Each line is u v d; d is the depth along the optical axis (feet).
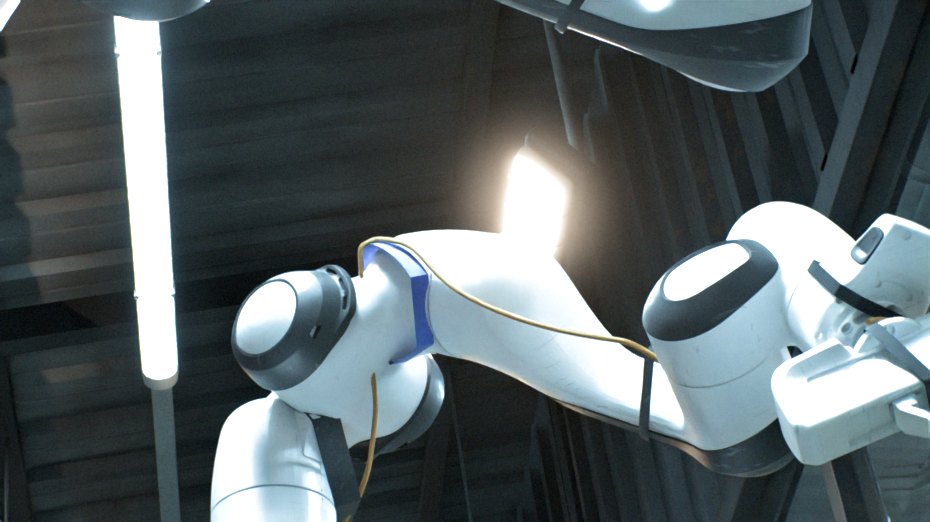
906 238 5.118
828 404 4.901
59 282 14.457
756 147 10.727
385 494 17.803
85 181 13.725
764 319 5.331
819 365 5.026
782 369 5.025
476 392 16.942
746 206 10.759
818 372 5.019
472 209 14.743
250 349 6.014
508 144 14.522
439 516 17.892
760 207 5.603
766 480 11.101
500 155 14.568
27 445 15.849
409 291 5.976
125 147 12.026
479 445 17.471
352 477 6.169
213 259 14.676
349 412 6.149
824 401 4.915
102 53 12.975
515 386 17.014
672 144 12.502
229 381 15.851
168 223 12.598
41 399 15.454
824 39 9.529
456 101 14.017
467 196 14.625
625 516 14.060
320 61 13.396
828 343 5.046
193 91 13.321
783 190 10.031
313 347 5.967
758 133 10.389
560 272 5.915
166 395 14.144
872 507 9.561
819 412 4.884
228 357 15.612
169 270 12.892
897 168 9.188
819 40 9.602
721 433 5.451
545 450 17.228
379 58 13.509
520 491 18.166
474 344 5.875
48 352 15.031
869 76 8.751
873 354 5.035
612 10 4.496
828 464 9.720
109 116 13.424
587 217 10.773
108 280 14.575
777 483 11.140
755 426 5.425
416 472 17.517
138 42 11.245
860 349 5.039
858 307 5.120
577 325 5.878
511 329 5.801
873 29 8.669
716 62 4.429
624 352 5.904
